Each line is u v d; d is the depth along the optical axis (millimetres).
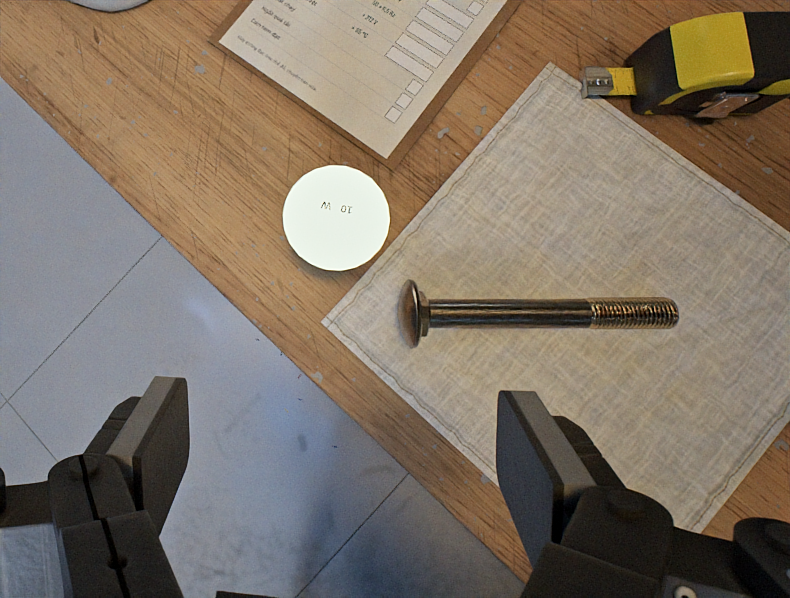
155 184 466
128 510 96
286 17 478
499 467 133
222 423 1143
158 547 81
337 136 451
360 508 1065
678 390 369
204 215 453
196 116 474
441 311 381
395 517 1051
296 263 433
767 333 367
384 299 415
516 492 120
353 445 1094
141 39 500
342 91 455
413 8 462
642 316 366
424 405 394
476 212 419
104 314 1236
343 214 327
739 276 378
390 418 396
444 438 388
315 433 1110
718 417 361
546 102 429
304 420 1120
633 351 379
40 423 1202
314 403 1124
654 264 390
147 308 1224
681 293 382
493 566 1005
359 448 1091
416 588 1017
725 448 356
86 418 1189
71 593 76
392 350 406
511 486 124
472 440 383
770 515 344
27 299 1272
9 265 1298
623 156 410
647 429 367
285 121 461
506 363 391
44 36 517
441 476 382
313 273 429
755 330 369
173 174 466
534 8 449
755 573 78
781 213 384
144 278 1240
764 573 77
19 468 1187
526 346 391
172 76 486
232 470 1119
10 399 1225
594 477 106
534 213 411
